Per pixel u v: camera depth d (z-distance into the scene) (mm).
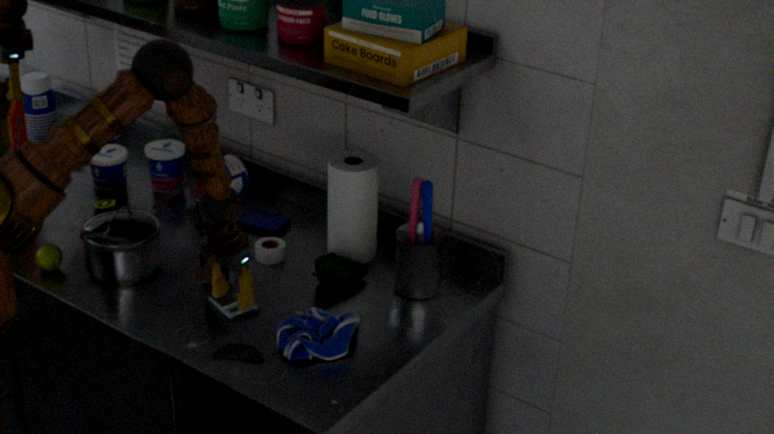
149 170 2708
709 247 1998
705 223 1985
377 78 1963
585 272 2188
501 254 2261
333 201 2280
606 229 2119
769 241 1907
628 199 2063
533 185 2183
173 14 2259
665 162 1986
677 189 1993
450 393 2280
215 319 2127
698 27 1850
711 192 1954
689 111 1919
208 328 2098
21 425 2538
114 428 2280
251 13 2151
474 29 2118
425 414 2205
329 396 1924
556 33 2020
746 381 2059
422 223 2244
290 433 1880
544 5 2013
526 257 2264
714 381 2102
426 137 2302
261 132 2600
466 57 2087
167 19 2228
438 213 2362
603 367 2252
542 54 2055
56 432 2445
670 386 2169
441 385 2228
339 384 1956
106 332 2115
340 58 2003
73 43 2908
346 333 2023
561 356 2308
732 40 1823
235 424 2009
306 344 2011
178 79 1569
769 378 2027
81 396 2312
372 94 1932
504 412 2471
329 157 2284
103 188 2549
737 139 1885
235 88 2583
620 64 1965
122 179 2561
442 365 2202
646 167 2014
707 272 2021
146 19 2223
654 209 2038
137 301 2174
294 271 2301
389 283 2272
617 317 2183
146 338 2060
